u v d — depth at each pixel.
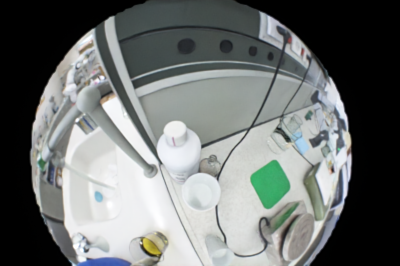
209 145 0.428
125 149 0.221
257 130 0.459
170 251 0.261
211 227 0.296
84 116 0.397
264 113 0.398
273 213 0.294
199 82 0.186
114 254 0.232
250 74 0.193
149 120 0.217
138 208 0.325
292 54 0.120
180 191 0.351
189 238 0.282
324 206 0.185
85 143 0.502
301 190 0.314
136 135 0.462
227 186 0.353
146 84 0.146
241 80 0.210
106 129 0.155
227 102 0.265
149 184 0.363
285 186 0.329
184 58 0.131
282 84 0.259
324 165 0.245
